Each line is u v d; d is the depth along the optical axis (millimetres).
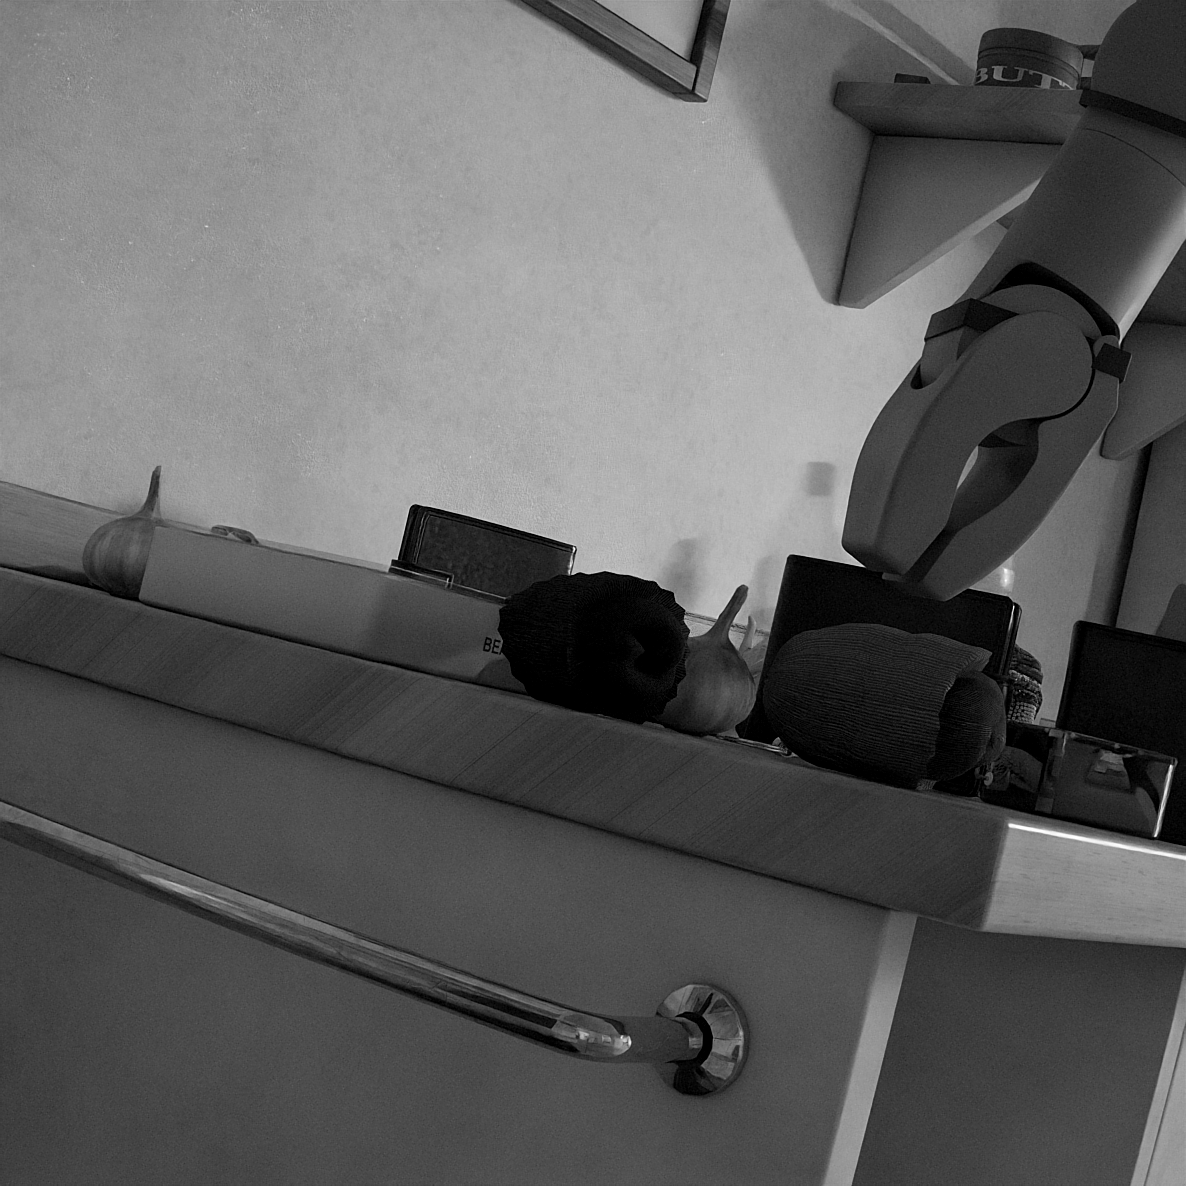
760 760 731
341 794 856
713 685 919
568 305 1531
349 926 842
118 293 1214
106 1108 908
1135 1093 937
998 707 754
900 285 1884
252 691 879
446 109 1401
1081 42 2096
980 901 673
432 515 1288
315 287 1335
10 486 1137
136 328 1228
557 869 787
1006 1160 968
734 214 1672
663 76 1541
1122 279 858
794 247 1744
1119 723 996
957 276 1961
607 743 769
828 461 1833
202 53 1232
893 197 1784
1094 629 1005
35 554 1157
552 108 1484
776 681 774
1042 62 1684
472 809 815
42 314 1173
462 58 1405
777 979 725
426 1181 798
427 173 1397
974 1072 986
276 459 1333
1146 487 2319
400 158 1376
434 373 1433
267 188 1290
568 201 1513
